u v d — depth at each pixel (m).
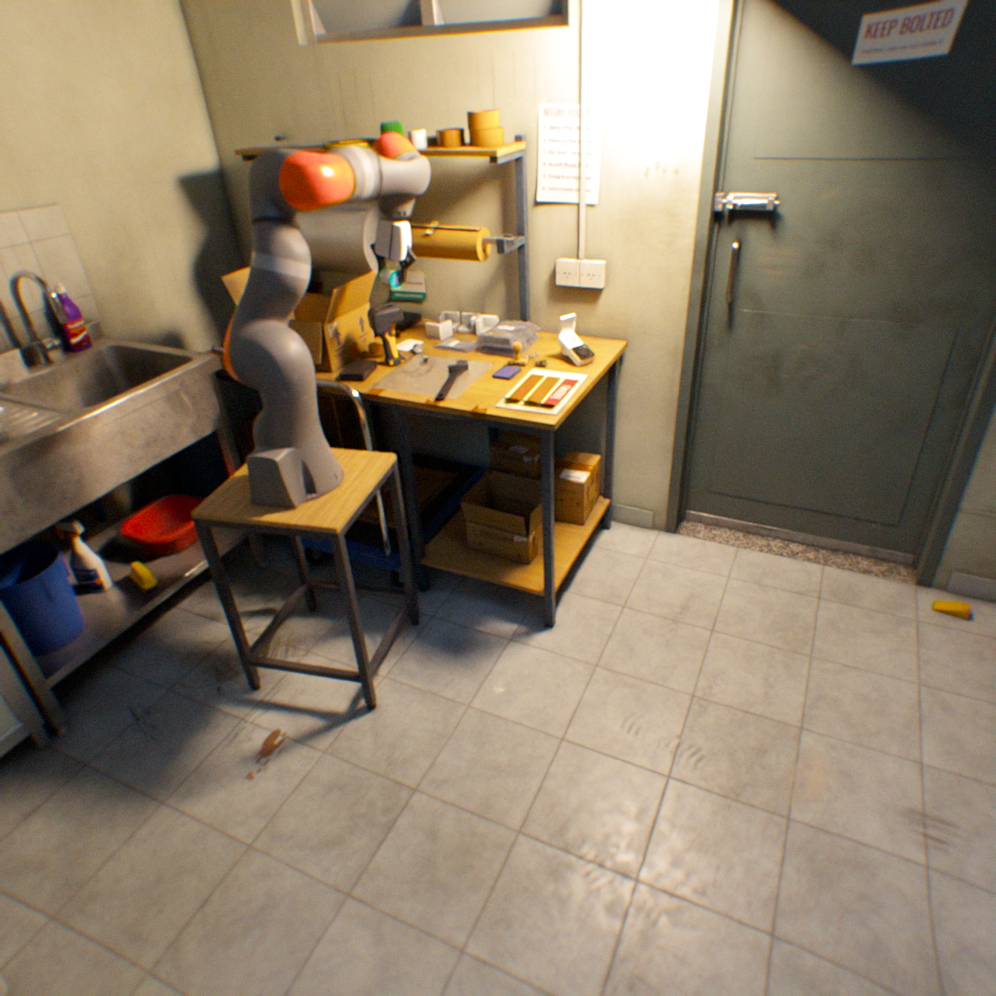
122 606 2.236
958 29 1.802
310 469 1.832
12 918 1.637
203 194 2.778
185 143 2.660
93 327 2.436
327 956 1.515
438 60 2.257
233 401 3.124
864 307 2.189
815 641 2.249
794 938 1.507
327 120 2.526
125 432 2.035
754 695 2.073
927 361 2.188
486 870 1.662
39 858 1.743
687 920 1.546
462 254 2.314
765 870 1.633
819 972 1.454
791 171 2.089
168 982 1.494
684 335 2.361
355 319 2.360
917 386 2.236
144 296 2.628
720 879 1.620
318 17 2.432
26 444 1.778
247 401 3.199
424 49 2.258
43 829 1.807
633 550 2.696
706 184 2.104
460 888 1.628
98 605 2.246
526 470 2.601
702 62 1.957
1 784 1.930
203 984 1.485
